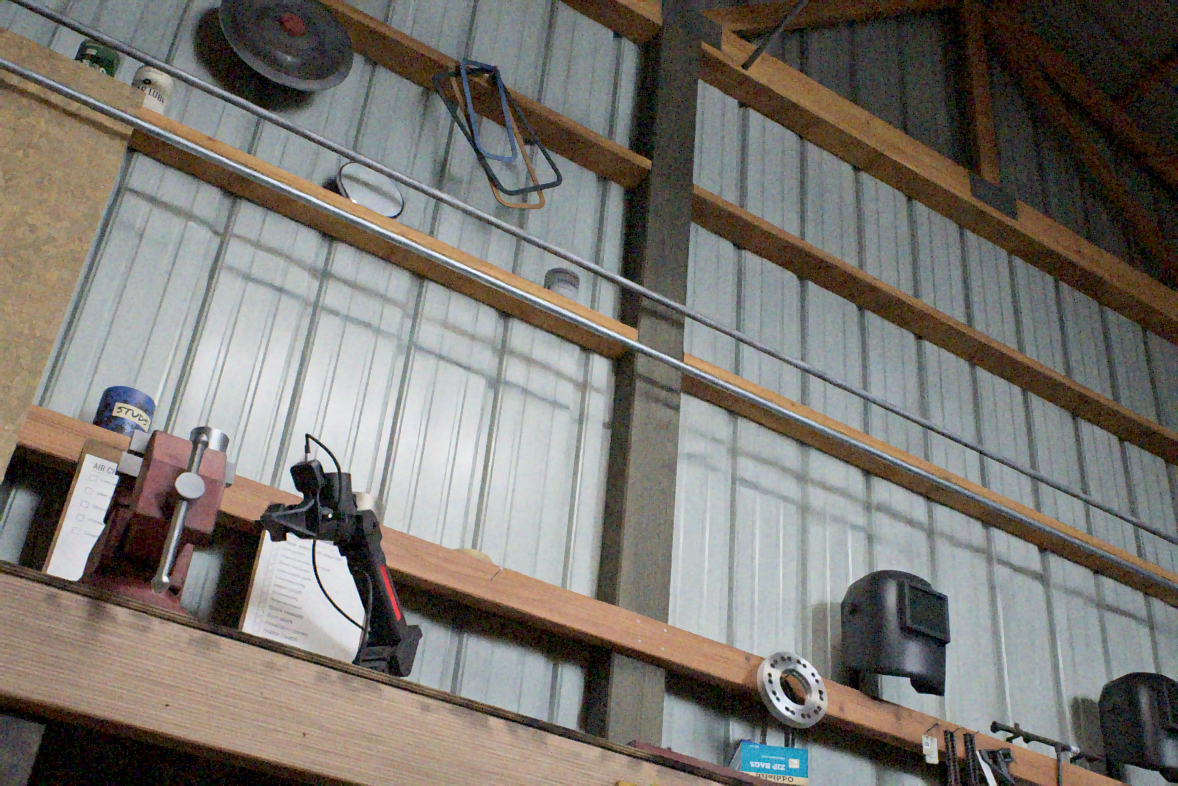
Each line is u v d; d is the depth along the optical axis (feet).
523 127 12.071
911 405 13.596
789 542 11.795
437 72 11.609
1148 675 12.447
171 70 9.668
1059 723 12.825
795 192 14.108
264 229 10.168
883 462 12.647
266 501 8.679
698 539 11.222
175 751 6.455
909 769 11.407
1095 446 15.125
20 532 8.201
